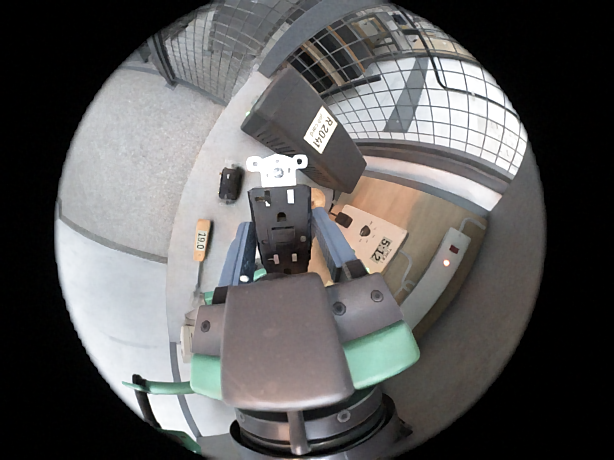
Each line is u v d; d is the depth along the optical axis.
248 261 0.076
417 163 0.355
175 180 0.752
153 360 0.267
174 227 0.243
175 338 0.357
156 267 0.775
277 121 0.153
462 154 0.189
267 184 0.076
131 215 0.610
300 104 0.153
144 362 0.213
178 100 0.479
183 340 0.300
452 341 0.086
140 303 0.463
